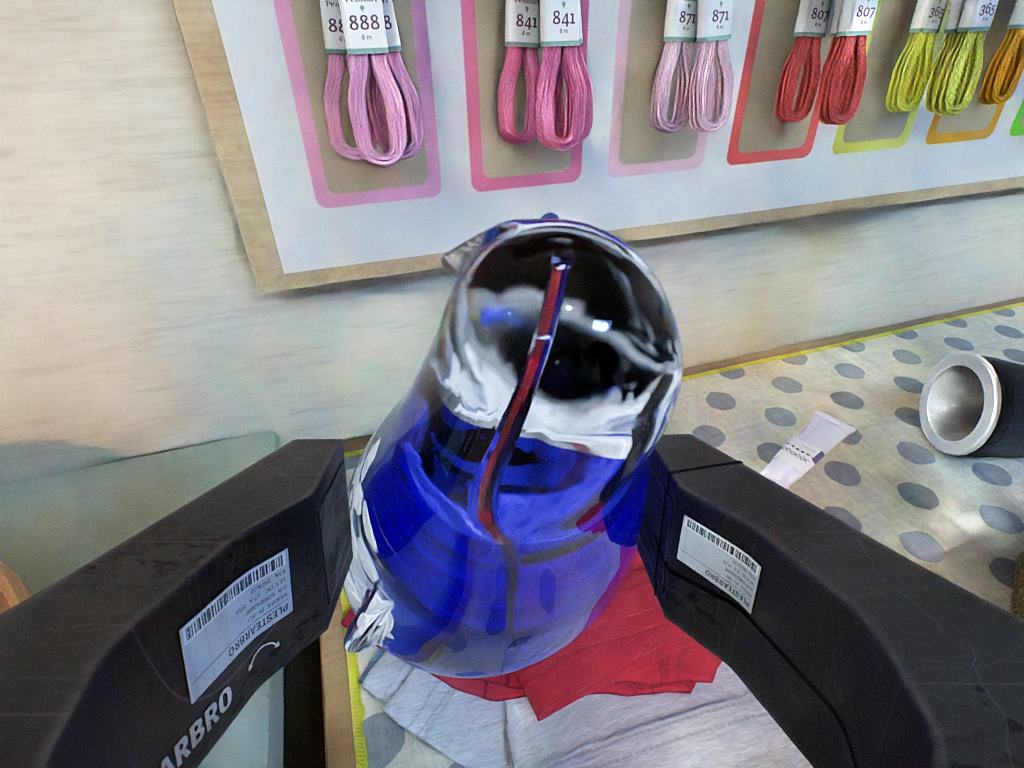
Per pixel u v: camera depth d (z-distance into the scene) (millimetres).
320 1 232
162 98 265
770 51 327
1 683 54
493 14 272
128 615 63
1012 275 552
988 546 319
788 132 359
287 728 323
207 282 315
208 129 278
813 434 371
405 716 239
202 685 72
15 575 222
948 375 383
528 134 281
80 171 270
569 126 264
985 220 496
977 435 346
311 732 382
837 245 455
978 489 354
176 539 76
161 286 309
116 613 63
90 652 58
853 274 479
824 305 488
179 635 68
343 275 317
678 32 282
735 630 88
